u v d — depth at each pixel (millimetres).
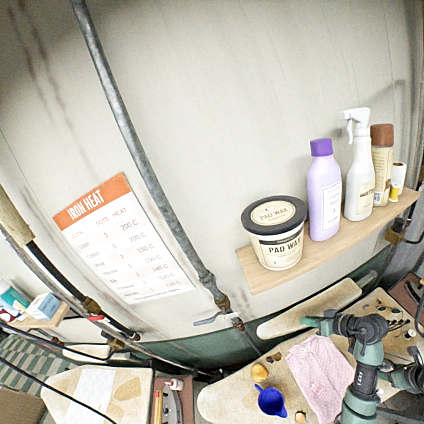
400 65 215
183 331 620
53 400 373
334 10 163
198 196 346
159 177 316
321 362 397
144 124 264
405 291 435
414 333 267
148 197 331
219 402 390
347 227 317
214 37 200
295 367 424
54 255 361
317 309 500
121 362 897
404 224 407
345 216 344
